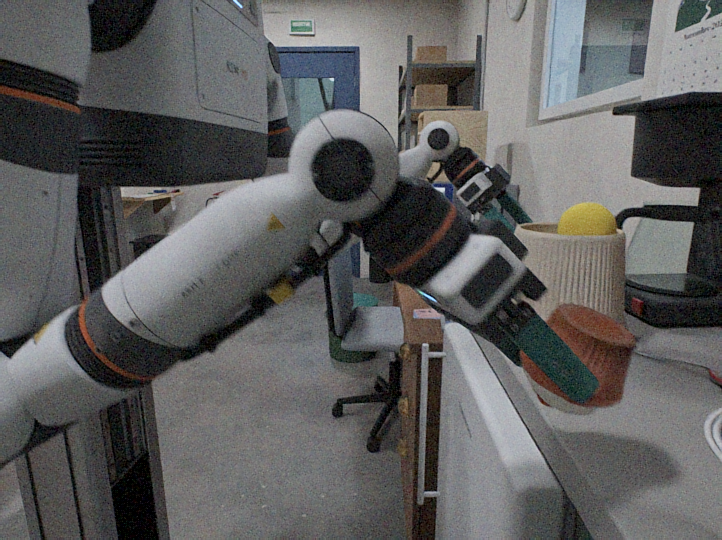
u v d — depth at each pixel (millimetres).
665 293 693
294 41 4086
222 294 290
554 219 1907
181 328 296
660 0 1211
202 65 455
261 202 271
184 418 2071
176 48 412
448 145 760
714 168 631
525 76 2270
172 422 2040
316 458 1792
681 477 353
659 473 358
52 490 607
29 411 309
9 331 324
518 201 2373
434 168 2403
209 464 1757
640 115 692
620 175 1403
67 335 304
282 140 765
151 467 737
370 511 1520
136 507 784
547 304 576
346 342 1776
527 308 280
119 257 654
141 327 291
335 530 1442
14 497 1585
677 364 550
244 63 560
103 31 382
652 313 667
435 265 283
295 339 2990
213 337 318
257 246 276
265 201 270
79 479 598
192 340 309
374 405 2181
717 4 1006
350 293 1990
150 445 733
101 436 615
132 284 293
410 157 778
